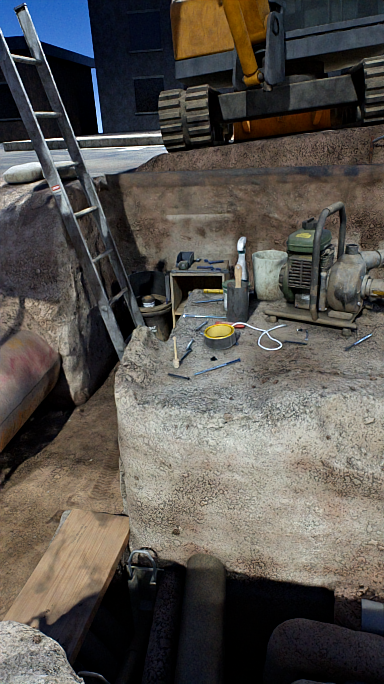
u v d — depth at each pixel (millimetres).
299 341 1741
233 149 3732
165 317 3755
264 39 3731
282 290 1915
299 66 4257
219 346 1698
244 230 3796
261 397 1387
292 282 1842
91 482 2515
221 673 1211
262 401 1366
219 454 1368
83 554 1526
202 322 1948
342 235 1910
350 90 4195
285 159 3645
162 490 1452
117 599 1653
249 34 3734
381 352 1631
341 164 3575
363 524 1337
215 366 1596
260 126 6079
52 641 857
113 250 3452
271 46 3675
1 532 2235
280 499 1364
